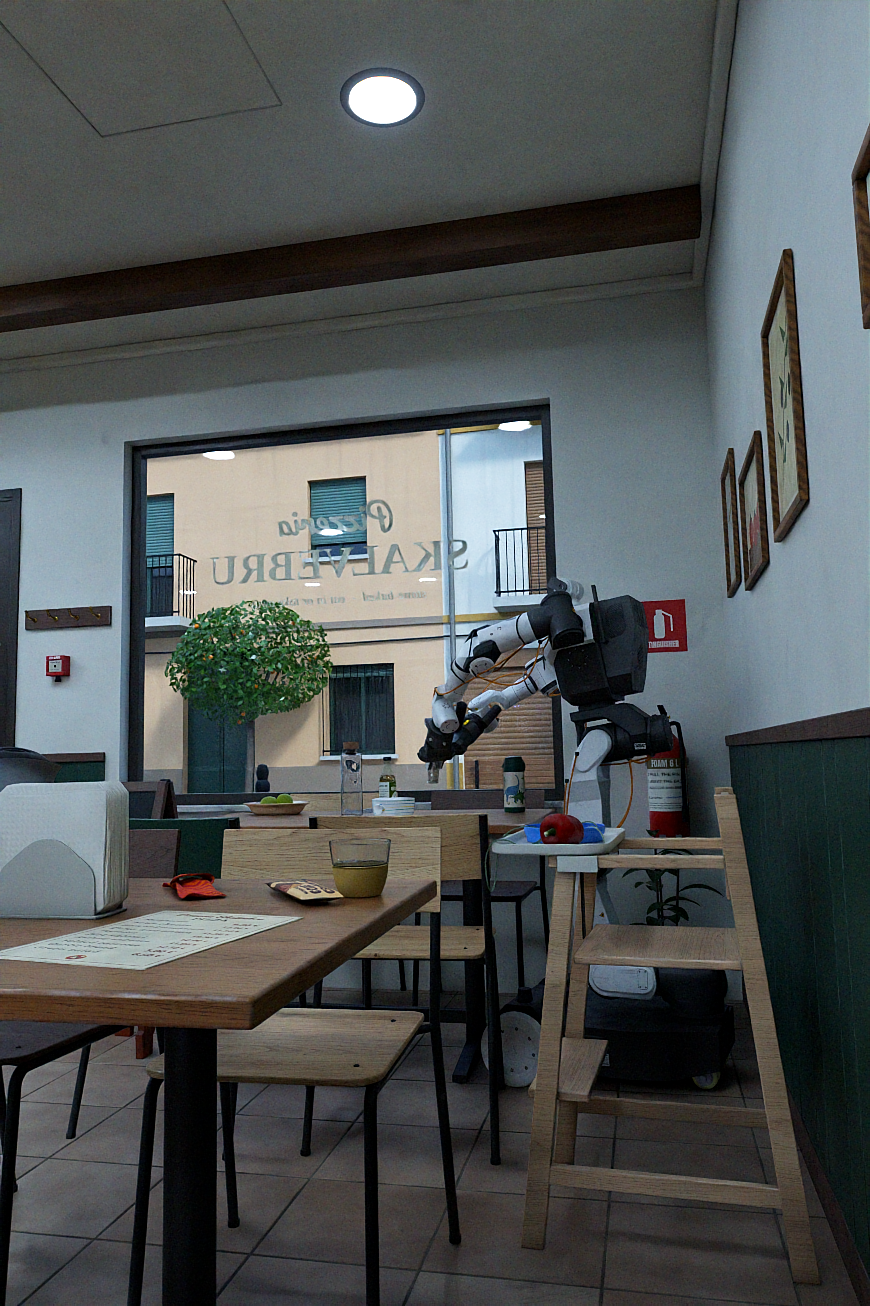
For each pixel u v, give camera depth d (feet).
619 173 10.528
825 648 5.569
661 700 12.359
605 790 9.705
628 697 12.455
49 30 8.291
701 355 12.724
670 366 12.800
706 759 12.158
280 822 9.778
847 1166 5.468
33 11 8.079
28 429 14.921
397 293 13.133
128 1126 8.126
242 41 8.470
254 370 14.163
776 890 8.040
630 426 12.832
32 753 4.946
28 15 8.120
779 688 7.540
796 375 5.919
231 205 10.964
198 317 13.706
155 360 14.552
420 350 13.616
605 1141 7.579
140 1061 9.893
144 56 8.622
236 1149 7.591
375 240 11.560
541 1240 5.939
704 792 12.120
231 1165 6.273
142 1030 10.022
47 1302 5.491
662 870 11.099
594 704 9.632
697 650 12.327
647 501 12.674
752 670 9.343
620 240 11.115
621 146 10.060
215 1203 3.799
